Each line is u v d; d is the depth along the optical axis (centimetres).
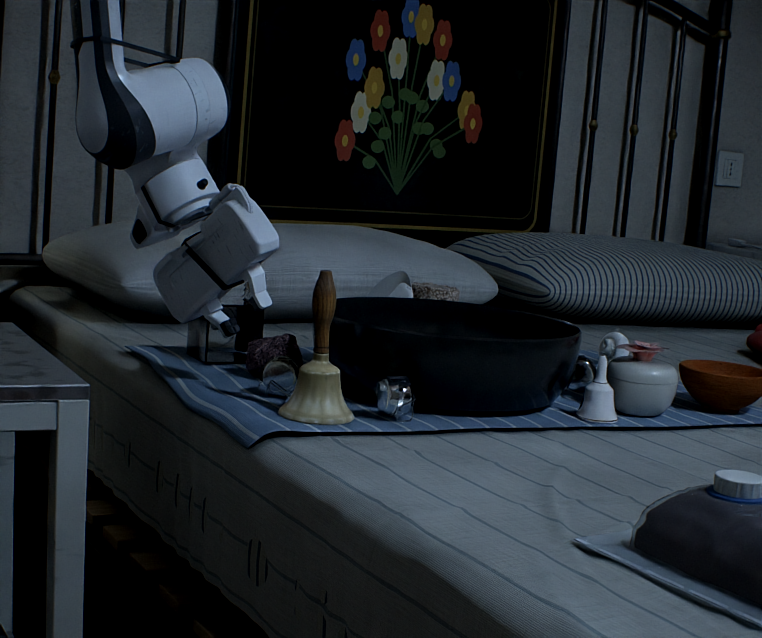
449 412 152.7
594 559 105.3
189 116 142.6
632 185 301.2
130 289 190.8
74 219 240.6
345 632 117.8
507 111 274.3
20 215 235.5
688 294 242.3
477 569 101.8
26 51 229.0
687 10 290.6
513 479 128.1
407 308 177.1
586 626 90.7
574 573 101.5
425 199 269.6
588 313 236.4
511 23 270.0
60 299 215.6
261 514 132.8
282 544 128.1
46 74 231.8
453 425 145.9
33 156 234.1
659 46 296.3
